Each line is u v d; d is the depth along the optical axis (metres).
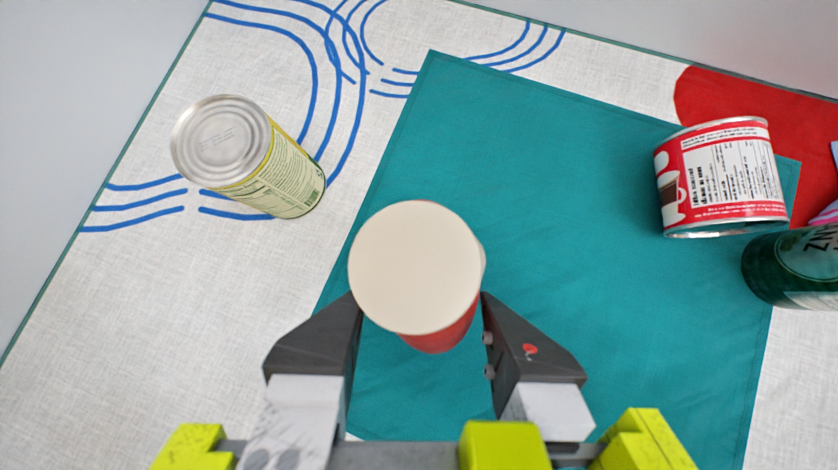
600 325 0.275
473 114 0.320
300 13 0.356
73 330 0.298
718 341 0.268
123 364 0.289
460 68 0.332
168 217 0.316
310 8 0.357
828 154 0.296
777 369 0.262
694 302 0.275
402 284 0.111
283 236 0.306
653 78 0.320
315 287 0.295
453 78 0.330
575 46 0.331
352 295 0.141
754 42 0.283
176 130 0.221
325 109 0.331
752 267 0.268
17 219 0.274
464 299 0.109
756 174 0.218
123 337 0.294
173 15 0.335
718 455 0.252
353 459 0.086
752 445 0.253
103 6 0.280
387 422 0.268
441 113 0.322
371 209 0.306
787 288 0.244
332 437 0.087
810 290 0.229
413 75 0.334
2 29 0.232
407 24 0.347
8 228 0.271
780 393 0.259
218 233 0.310
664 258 0.284
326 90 0.335
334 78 0.338
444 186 0.307
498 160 0.310
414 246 0.113
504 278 0.287
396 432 0.266
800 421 0.254
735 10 0.265
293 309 0.292
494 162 0.309
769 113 0.306
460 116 0.321
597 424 0.260
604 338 0.273
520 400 0.102
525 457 0.080
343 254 0.299
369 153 0.319
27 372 0.292
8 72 0.242
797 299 0.243
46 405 0.286
